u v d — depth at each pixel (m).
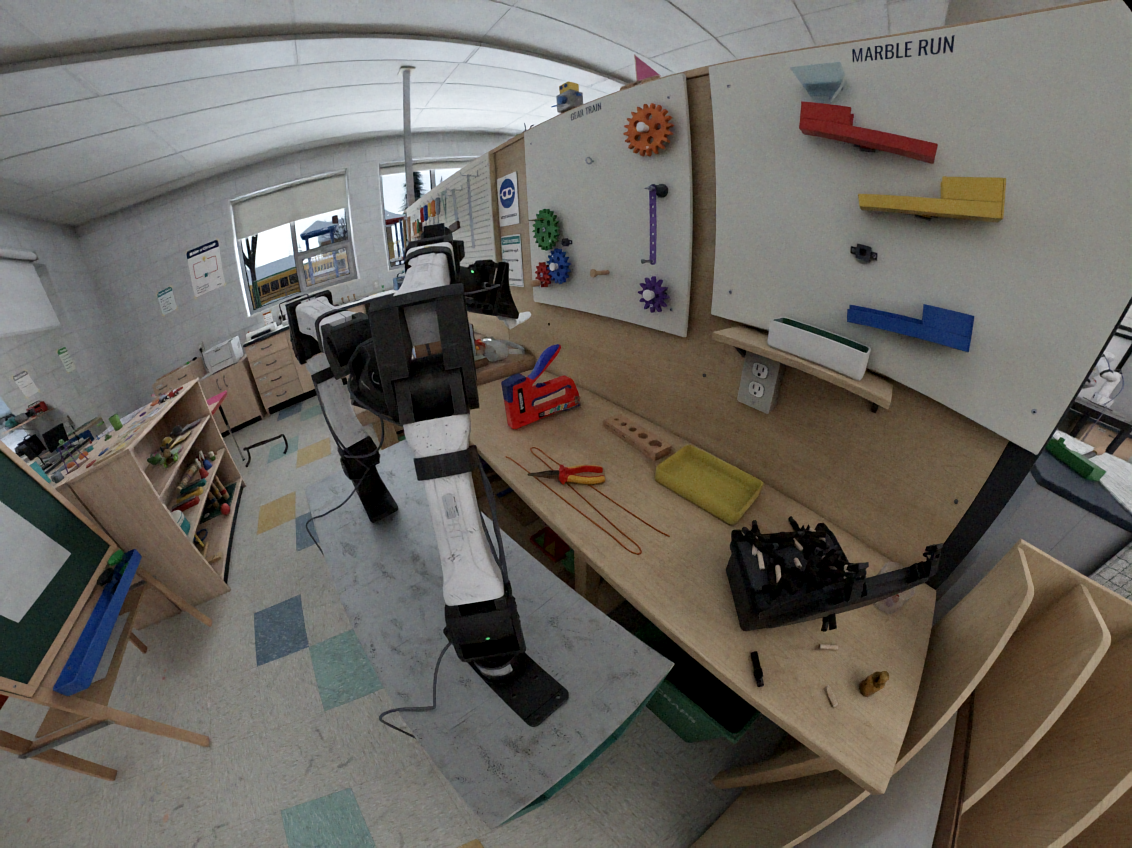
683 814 0.515
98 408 1.311
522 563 0.562
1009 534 0.257
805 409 0.541
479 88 1.938
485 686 0.376
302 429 2.525
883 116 0.182
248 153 1.592
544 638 0.442
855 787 0.207
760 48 0.996
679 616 0.439
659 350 0.800
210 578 1.004
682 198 0.542
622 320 0.823
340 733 0.700
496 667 0.344
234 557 1.285
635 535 0.582
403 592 0.505
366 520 0.649
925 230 0.222
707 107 0.405
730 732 0.485
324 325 0.384
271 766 0.510
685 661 0.948
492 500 0.405
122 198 0.949
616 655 0.412
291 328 0.479
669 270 0.650
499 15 0.938
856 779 0.171
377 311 0.270
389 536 0.613
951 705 0.161
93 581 0.385
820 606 0.232
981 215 0.136
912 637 0.290
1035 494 0.210
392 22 0.805
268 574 1.237
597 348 0.985
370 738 0.712
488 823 0.212
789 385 0.555
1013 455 0.202
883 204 0.239
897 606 0.348
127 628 0.459
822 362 0.402
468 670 0.396
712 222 0.545
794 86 0.250
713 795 0.547
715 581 0.483
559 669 0.399
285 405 2.971
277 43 0.601
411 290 0.299
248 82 0.778
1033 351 0.145
